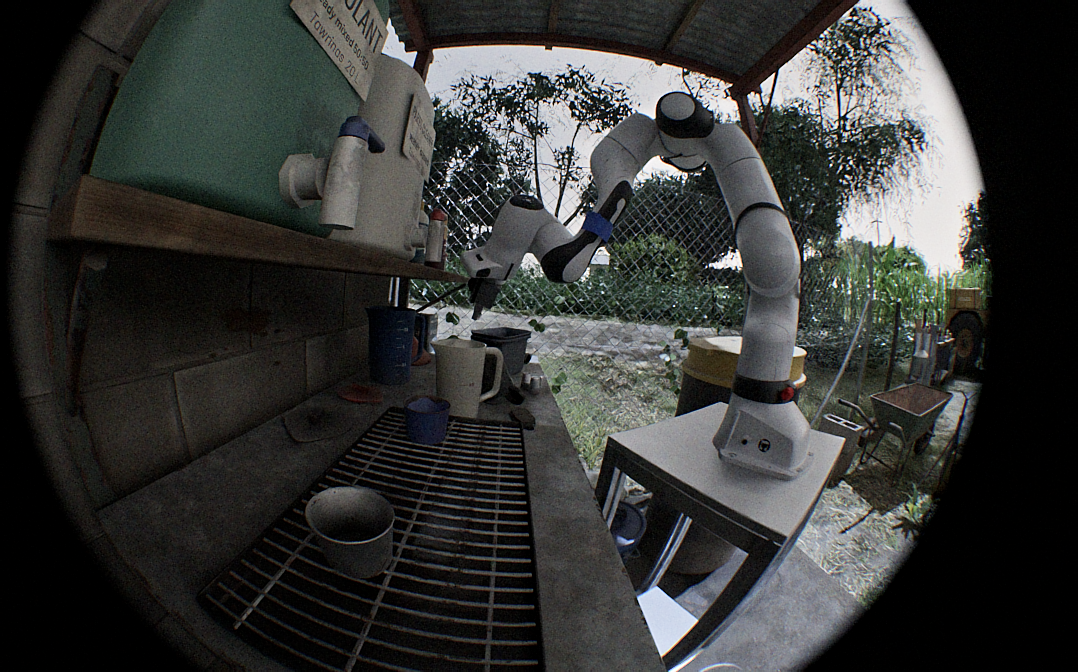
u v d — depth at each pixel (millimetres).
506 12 1237
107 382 137
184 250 95
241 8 90
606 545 249
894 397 782
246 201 144
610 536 264
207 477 216
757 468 308
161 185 88
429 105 478
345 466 355
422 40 1245
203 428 311
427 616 133
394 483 348
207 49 85
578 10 1178
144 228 68
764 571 149
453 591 179
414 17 1065
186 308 305
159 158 83
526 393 815
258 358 487
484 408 685
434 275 654
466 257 662
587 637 123
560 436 556
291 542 185
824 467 237
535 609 152
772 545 161
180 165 95
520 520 299
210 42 85
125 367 174
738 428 376
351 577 155
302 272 643
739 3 770
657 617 416
